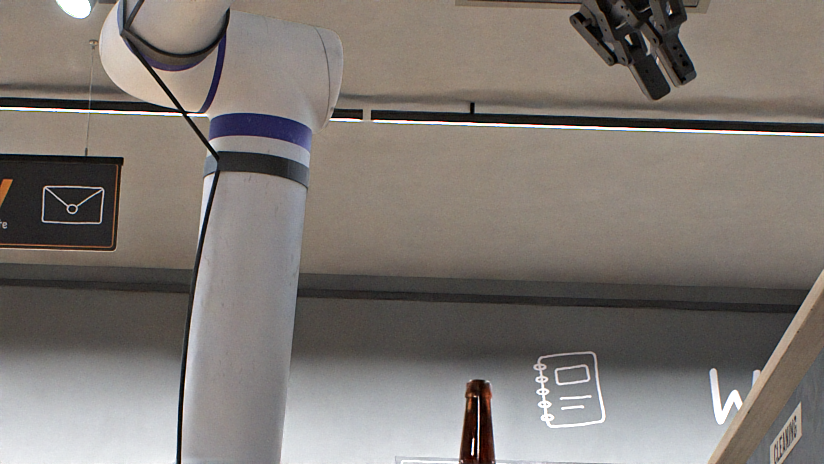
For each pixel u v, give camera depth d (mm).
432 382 6836
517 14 5244
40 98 5732
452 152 6016
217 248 2413
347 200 6363
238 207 2410
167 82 2392
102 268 6941
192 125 2389
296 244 2440
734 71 5492
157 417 6803
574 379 6839
